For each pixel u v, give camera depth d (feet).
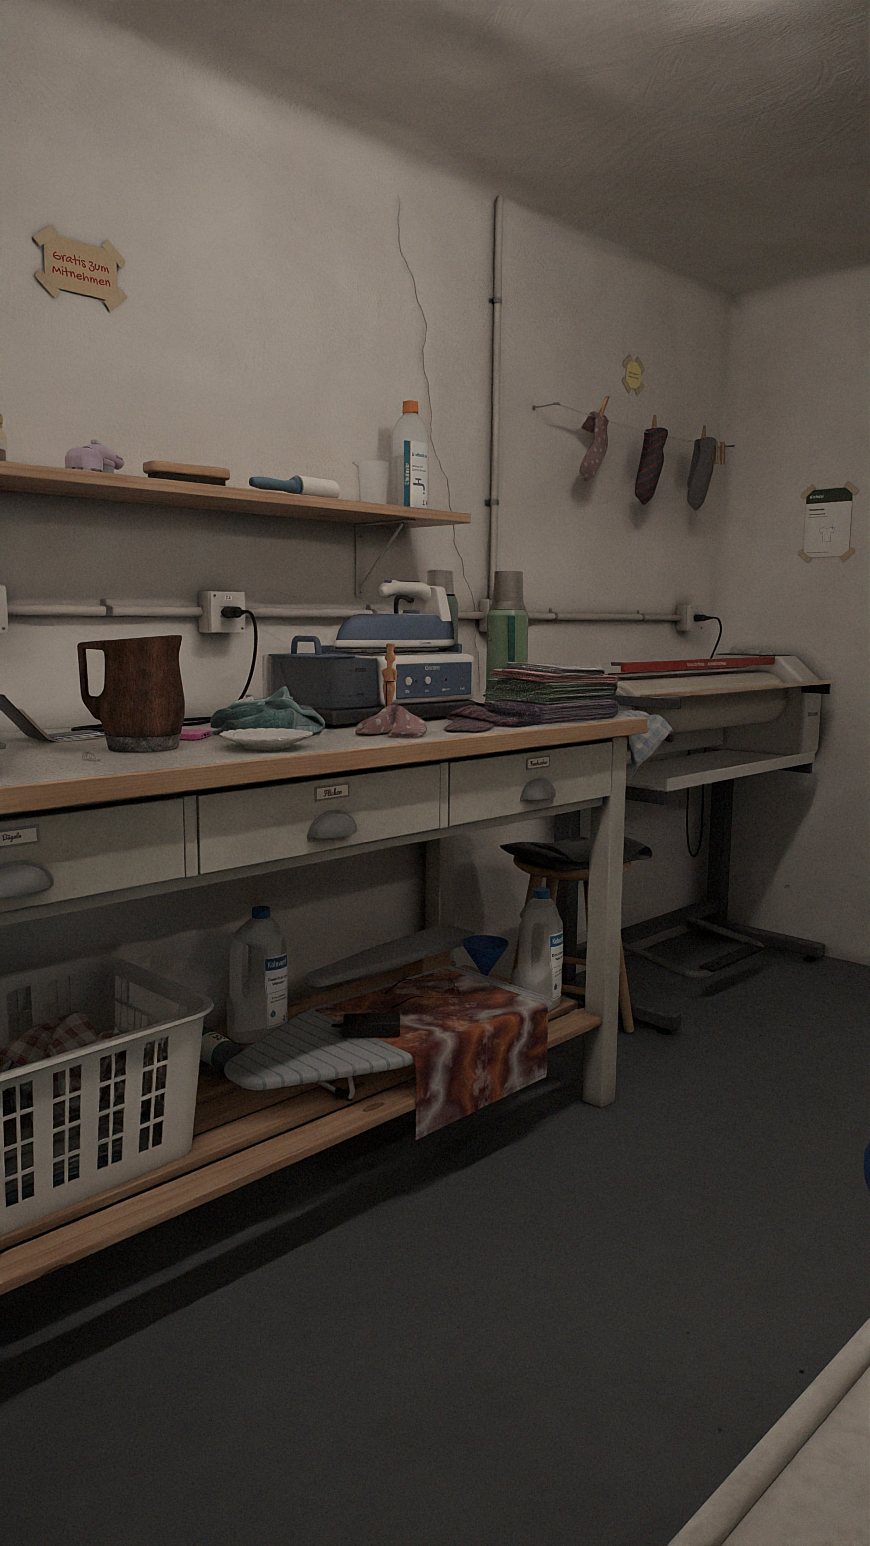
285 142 7.134
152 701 5.201
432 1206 6.352
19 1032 5.992
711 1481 4.332
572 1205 6.373
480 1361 5.025
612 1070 7.688
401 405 8.130
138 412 6.580
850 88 6.837
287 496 6.610
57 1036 5.434
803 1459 0.962
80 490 5.967
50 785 4.293
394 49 6.401
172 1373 4.931
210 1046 6.618
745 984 10.286
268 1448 4.489
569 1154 6.982
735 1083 8.075
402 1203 6.382
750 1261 5.826
